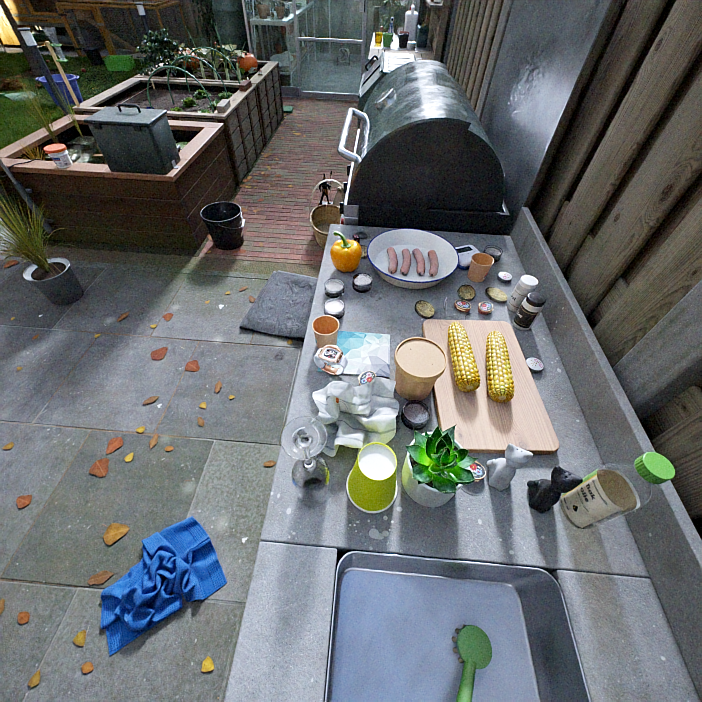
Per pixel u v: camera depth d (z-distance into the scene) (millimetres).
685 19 626
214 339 2031
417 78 1207
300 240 2732
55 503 1424
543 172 1049
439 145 970
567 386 754
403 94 1127
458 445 567
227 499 1452
